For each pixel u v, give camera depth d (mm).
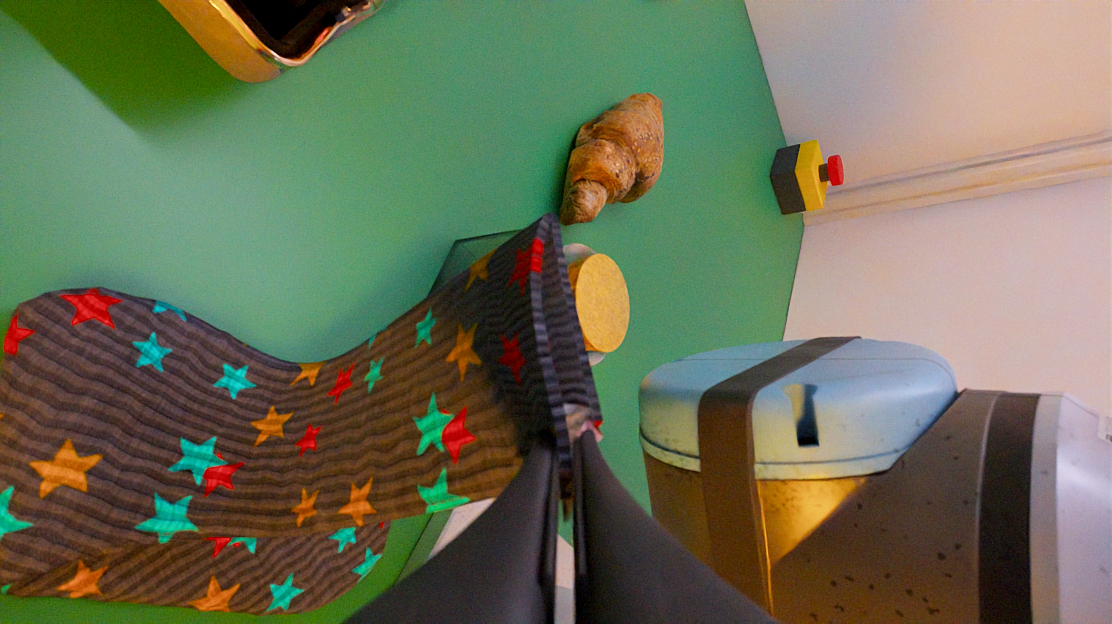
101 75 181
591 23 426
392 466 152
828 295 770
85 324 163
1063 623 101
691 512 152
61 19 174
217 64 210
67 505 151
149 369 176
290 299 225
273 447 188
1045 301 613
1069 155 687
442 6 304
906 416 133
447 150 298
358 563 233
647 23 502
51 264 168
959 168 769
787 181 759
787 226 818
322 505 165
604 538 75
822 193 770
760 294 695
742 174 676
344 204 247
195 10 170
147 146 190
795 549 135
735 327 617
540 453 103
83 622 167
